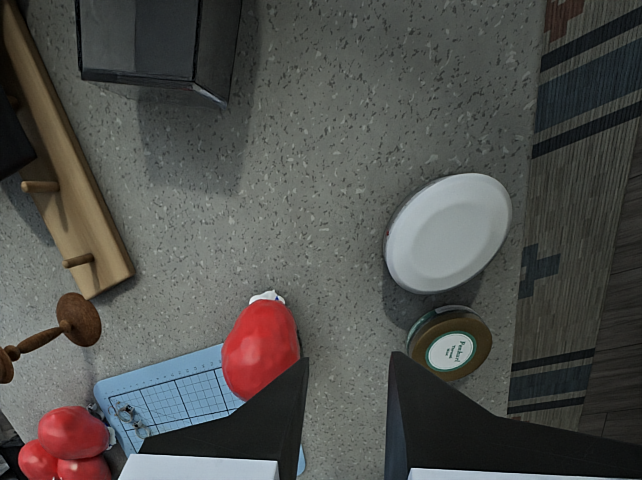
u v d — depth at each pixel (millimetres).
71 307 390
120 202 320
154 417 449
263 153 266
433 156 236
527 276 895
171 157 287
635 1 634
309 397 366
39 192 301
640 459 58
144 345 397
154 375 412
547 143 761
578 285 872
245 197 285
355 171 254
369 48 219
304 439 397
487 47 204
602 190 773
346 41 221
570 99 718
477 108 218
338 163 255
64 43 268
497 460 65
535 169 788
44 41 272
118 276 345
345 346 325
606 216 792
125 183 309
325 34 222
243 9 228
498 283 263
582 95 711
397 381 94
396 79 223
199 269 330
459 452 68
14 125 271
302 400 111
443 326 258
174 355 392
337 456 395
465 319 251
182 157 284
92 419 445
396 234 224
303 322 325
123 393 444
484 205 200
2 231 376
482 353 259
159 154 288
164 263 338
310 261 296
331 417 370
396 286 285
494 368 295
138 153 293
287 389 104
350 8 213
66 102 290
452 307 270
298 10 220
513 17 195
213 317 352
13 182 342
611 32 660
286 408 95
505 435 68
